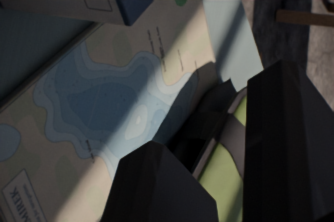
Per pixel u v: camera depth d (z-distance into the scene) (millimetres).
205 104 556
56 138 434
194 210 128
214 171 522
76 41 436
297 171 92
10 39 397
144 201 116
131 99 489
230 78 586
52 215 442
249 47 627
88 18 351
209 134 530
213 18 570
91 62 448
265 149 100
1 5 384
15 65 403
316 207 86
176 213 121
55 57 425
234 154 534
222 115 536
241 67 622
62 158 441
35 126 417
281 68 118
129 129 493
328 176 99
